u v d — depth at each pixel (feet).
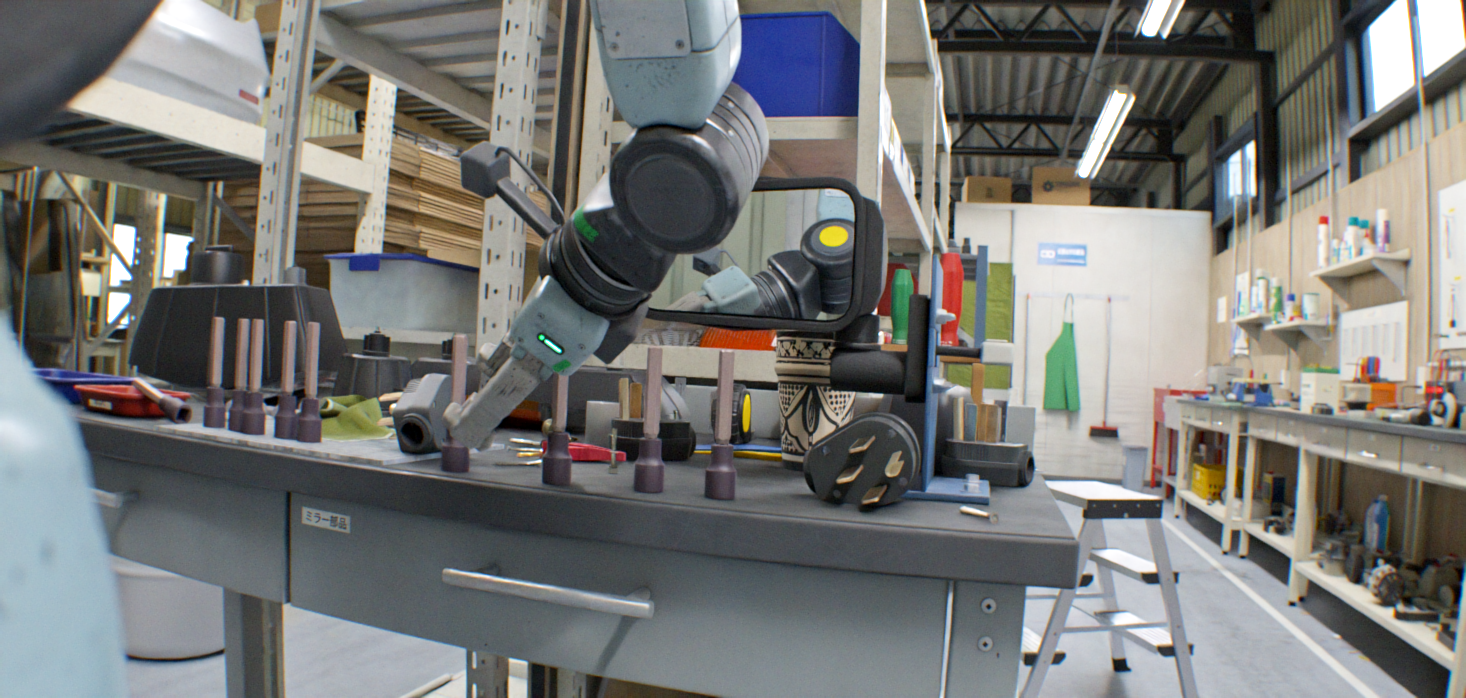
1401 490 12.578
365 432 2.782
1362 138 15.151
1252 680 8.909
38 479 0.255
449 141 19.058
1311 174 18.275
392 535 2.344
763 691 2.046
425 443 2.394
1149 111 31.746
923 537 1.863
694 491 2.229
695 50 1.374
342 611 2.388
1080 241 27.971
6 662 0.232
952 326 3.421
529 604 2.221
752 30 4.373
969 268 15.231
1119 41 25.162
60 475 0.270
